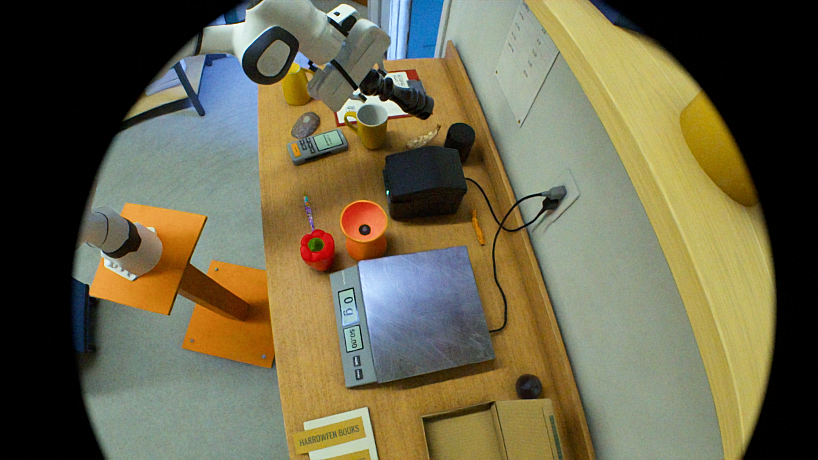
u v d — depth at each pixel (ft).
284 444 4.812
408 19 6.074
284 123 2.954
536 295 2.628
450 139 2.798
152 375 4.779
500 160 2.863
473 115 3.101
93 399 4.469
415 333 2.354
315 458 2.184
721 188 0.692
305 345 2.425
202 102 6.347
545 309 2.531
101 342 4.759
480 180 3.048
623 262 1.785
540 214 2.437
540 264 2.685
